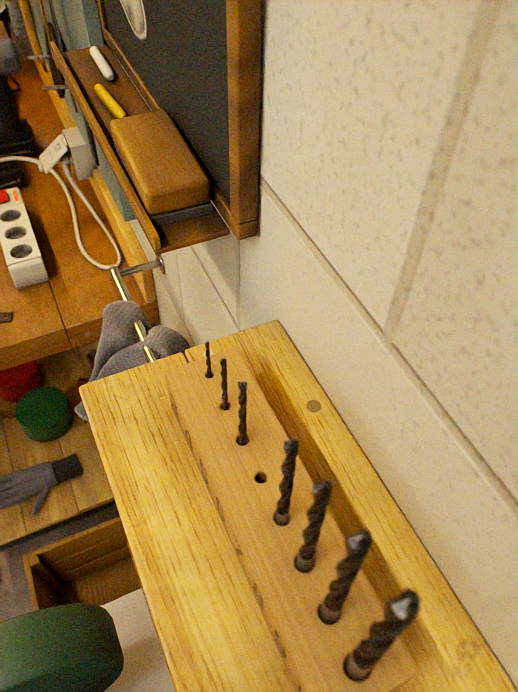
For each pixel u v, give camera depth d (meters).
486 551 0.282
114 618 0.731
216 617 0.313
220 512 0.337
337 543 0.299
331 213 0.317
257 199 0.404
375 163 0.263
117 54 0.594
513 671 0.295
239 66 0.326
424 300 0.262
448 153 0.217
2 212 1.080
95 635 0.536
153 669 0.696
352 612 0.278
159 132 0.460
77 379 1.761
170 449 0.377
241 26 0.310
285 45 0.305
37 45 0.919
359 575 0.289
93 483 1.547
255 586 0.301
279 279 0.424
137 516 0.348
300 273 0.384
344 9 0.248
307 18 0.277
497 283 0.215
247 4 0.303
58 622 0.519
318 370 0.411
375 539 0.342
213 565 0.331
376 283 0.297
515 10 0.171
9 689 0.475
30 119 1.378
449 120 0.211
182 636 0.307
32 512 1.482
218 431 0.340
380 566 0.332
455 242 0.230
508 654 0.294
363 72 0.250
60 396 1.627
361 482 0.365
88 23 0.648
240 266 0.502
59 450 1.607
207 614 0.314
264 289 0.463
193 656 0.301
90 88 0.563
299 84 0.304
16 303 1.001
